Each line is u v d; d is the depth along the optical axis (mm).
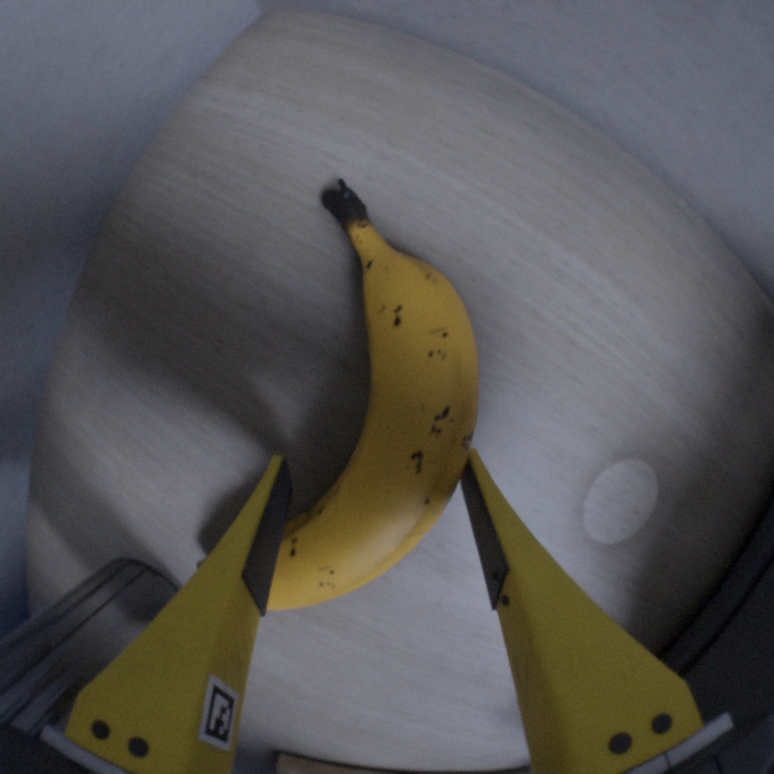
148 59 109
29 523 161
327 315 136
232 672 59
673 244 123
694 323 125
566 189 125
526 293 130
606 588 138
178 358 141
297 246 134
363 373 137
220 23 126
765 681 56
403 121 127
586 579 138
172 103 146
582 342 130
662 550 135
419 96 125
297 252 134
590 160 123
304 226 133
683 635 125
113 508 151
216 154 133
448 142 127
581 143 122
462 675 147
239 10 127
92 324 143
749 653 76
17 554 177
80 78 84
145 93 125
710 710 73
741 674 72
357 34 123
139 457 147
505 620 74
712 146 85
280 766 149
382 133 128
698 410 128
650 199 122
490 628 143
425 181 129
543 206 126
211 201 135
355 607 146
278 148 131
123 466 148
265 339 138
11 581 170
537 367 132
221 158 133
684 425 129
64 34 58
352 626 147
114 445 148
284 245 134
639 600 137
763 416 125
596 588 138
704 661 99
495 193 127
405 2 106
